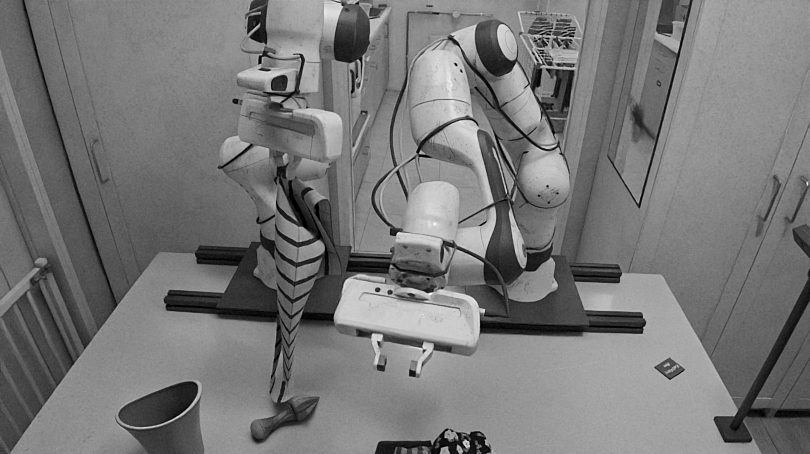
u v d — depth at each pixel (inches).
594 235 84.24
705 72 53.28
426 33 215.59
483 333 49.87
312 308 49.56
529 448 39.01
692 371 45.89
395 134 184.01
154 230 69.50
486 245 31.87
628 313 50.31
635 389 44.09
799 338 71.63
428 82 34.59
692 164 59.07
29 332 61.28
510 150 46.65
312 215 36.11
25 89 56.65
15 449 36.66
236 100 34.77
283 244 34.48
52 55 57.12
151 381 43.38
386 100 216.50
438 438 38.03
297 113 31.05
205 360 45.77
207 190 65.60
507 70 37.34
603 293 55.50
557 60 135.95
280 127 32.66
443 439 37.58
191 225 68.62
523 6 207.03
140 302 52.15
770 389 77.40
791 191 59.55
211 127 60.99
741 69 52.92
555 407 42.41
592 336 49.76
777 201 60.40
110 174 65.15
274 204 47.52
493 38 35.62
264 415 40.98
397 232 30.39
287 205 34.09
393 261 29.33
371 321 27.93
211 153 62.80
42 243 63.36
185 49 56.21
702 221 62.86
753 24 50.40
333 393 43.18
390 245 123.74
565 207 89.45
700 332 72.16
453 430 40.34
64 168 64.72
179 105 59.76
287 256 34.65
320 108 80.58
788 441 77.60
